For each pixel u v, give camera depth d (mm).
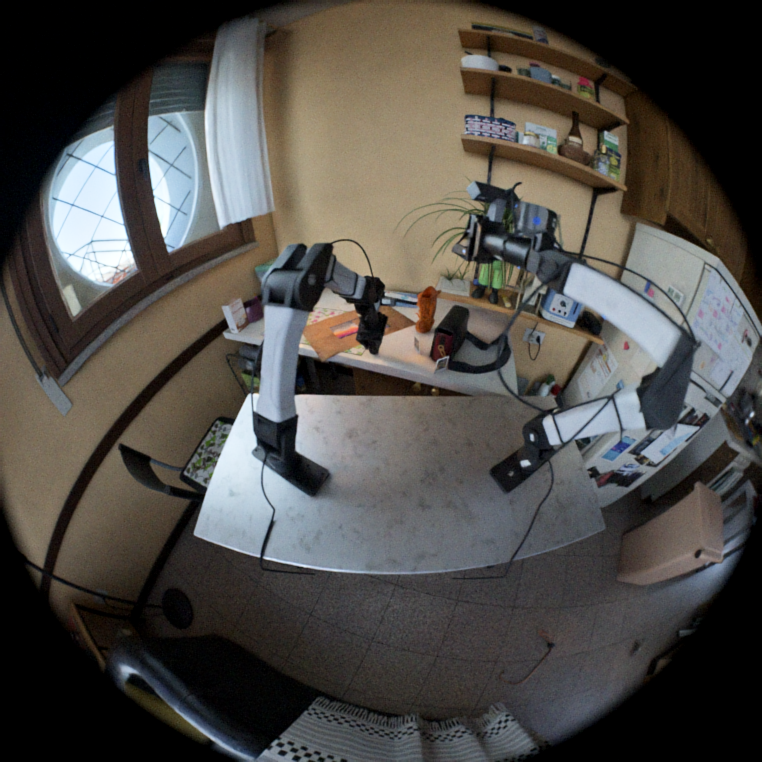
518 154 469
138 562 568
